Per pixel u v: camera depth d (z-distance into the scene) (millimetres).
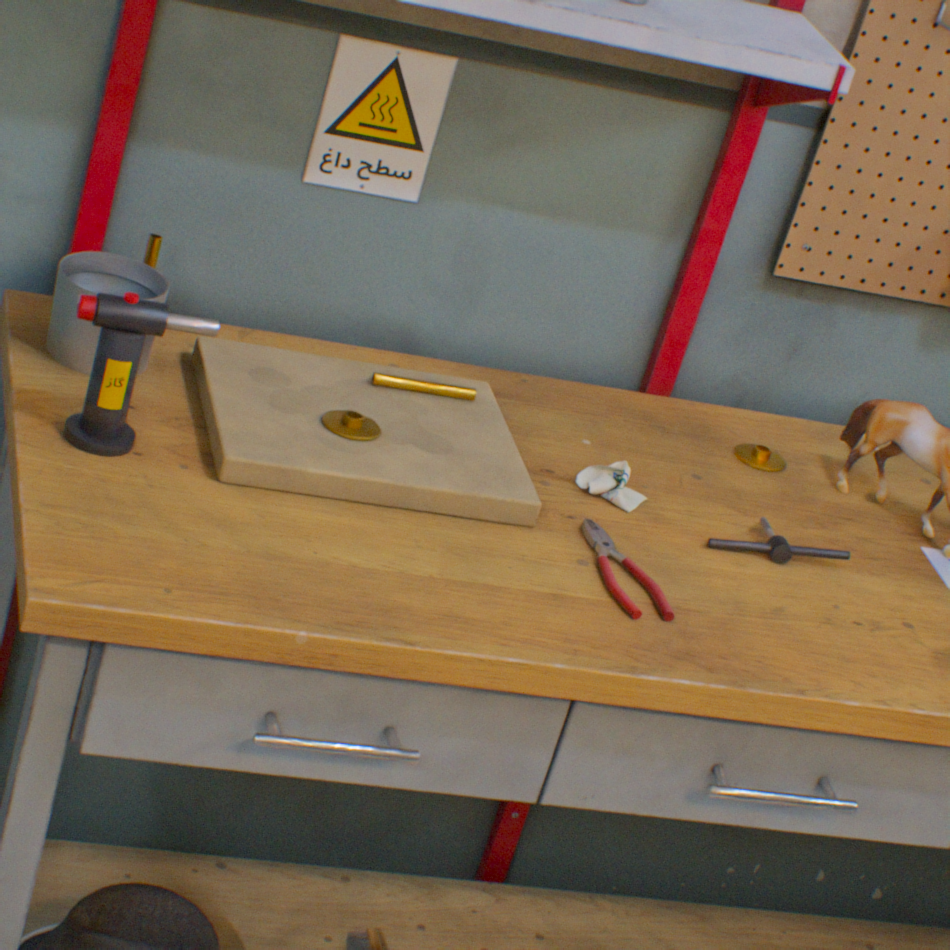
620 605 2350
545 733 2276
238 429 2396
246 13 2542
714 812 2360
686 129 2702
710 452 2729
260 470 2352
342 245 2689
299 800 3039
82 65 2535
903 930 3258
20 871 2259
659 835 3177
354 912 2972
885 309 2862
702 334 2831
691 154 2718
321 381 2546
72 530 2196
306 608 2185
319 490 2375
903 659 2409
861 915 3312
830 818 2392
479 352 2786
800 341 2861
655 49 2433
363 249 2696
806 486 2717
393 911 2994
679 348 2808
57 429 2360
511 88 2639
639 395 2818
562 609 2312
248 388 2484
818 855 3246
